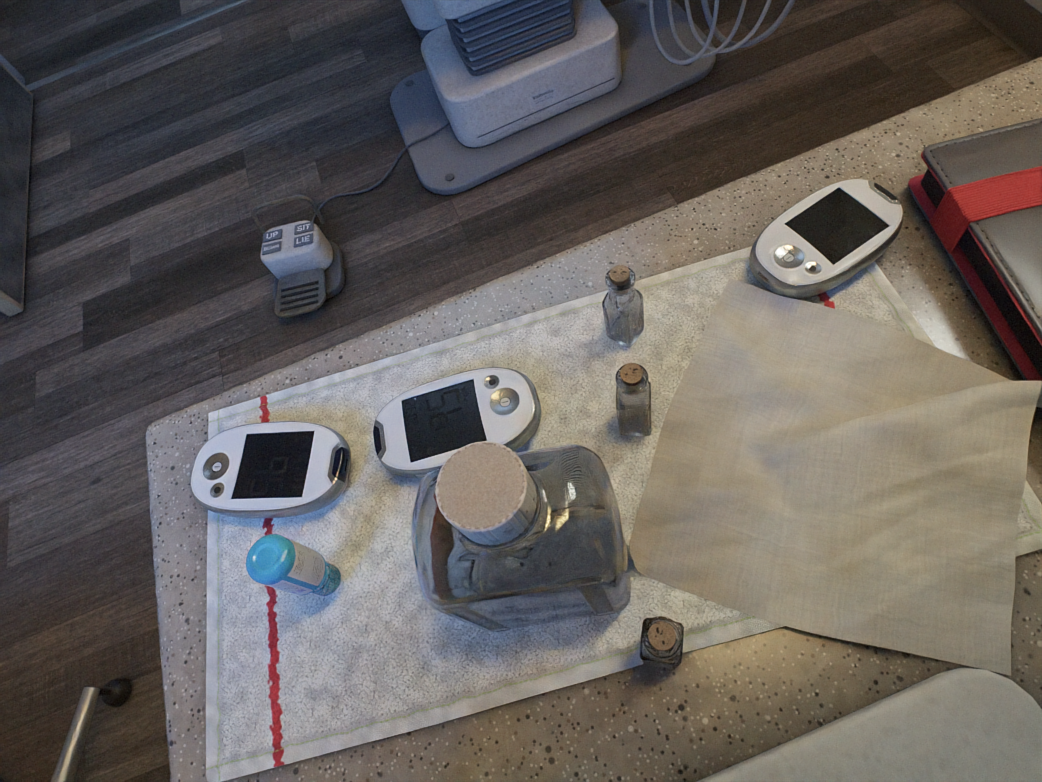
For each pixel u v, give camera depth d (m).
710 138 1.692
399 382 0.429
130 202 1.967
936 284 0.401
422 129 1.848
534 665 0.336
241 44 2.255
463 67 1.679
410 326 0.453
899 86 1.668
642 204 1.629
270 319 1.660
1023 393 0.320
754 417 0.375
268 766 0.335
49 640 1.360
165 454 0.439
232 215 1.862
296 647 0.361
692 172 1.650
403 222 1.736
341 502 0.396
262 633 0.367
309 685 0.350
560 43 1.654
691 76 1.769
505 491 0.220
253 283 1.727
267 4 2.346
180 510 0.417
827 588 0.329
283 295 1.604
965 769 0.278
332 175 1.867
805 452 0.349
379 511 0.390
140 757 1.221
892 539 0.334
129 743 1.236
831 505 0.345
